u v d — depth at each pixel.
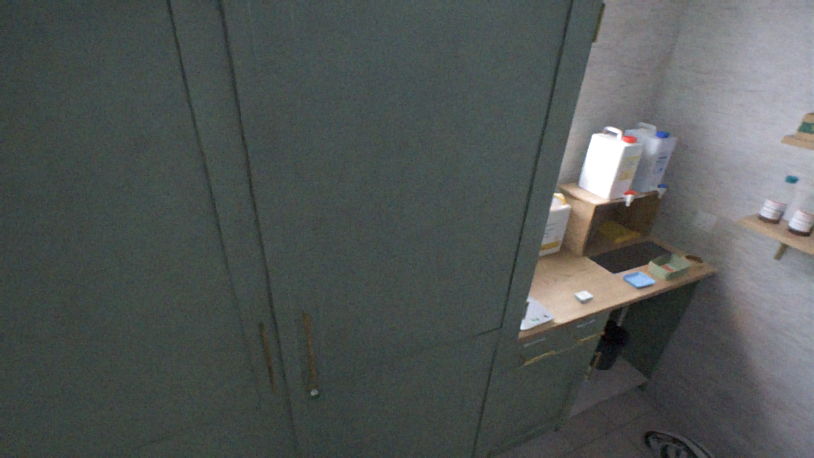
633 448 1.988
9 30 0.502
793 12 1.448
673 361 2.123
